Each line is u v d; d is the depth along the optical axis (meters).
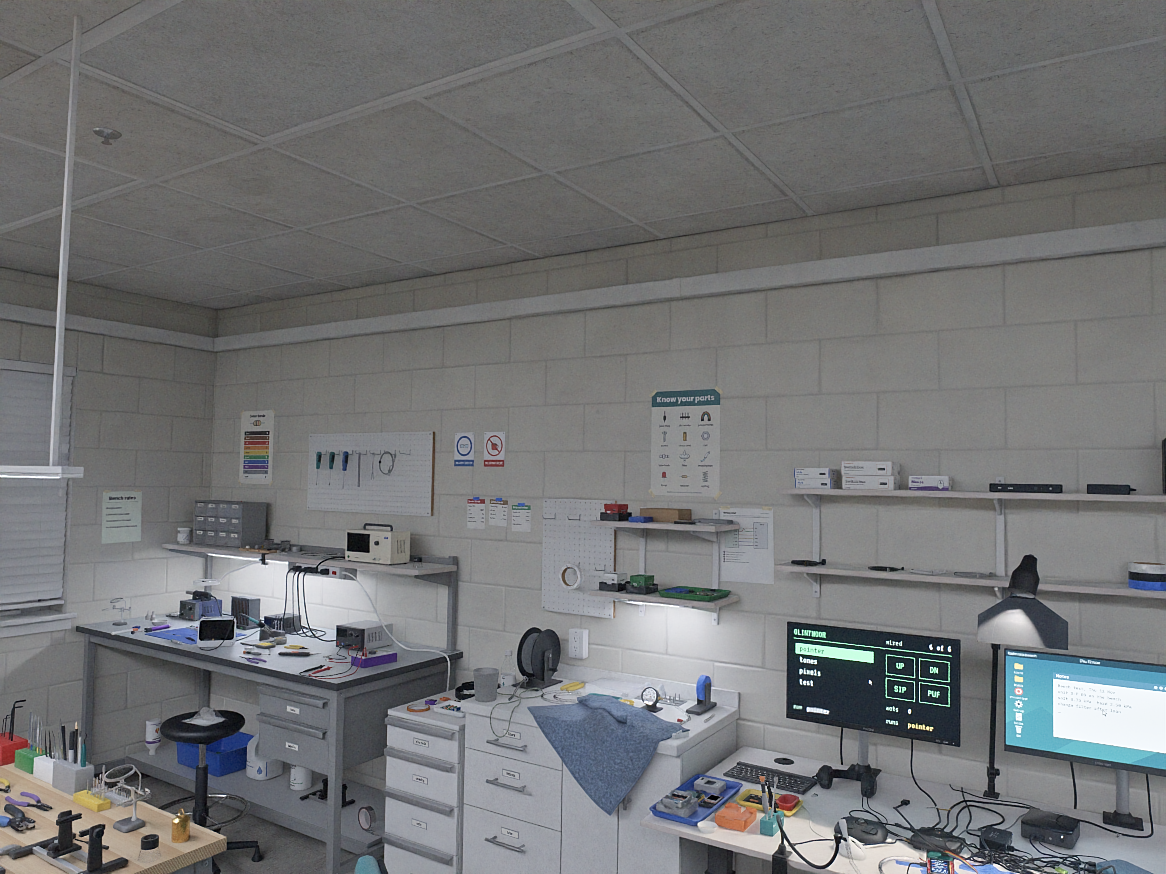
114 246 3.582
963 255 2.707
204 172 2.681
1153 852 2.157
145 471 4.581
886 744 2.807
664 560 3.291
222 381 4.916
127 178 2.772
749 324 3.149
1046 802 2.542
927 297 2.809
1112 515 2.493
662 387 3.335
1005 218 2.690
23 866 1.695
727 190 2.780
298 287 4.331
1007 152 2.410
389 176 2.700
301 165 2.610
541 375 3.660
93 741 4.317
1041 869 2.059
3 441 3.996
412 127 2.313
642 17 1.741
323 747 3.253
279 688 3.418
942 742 2.491
